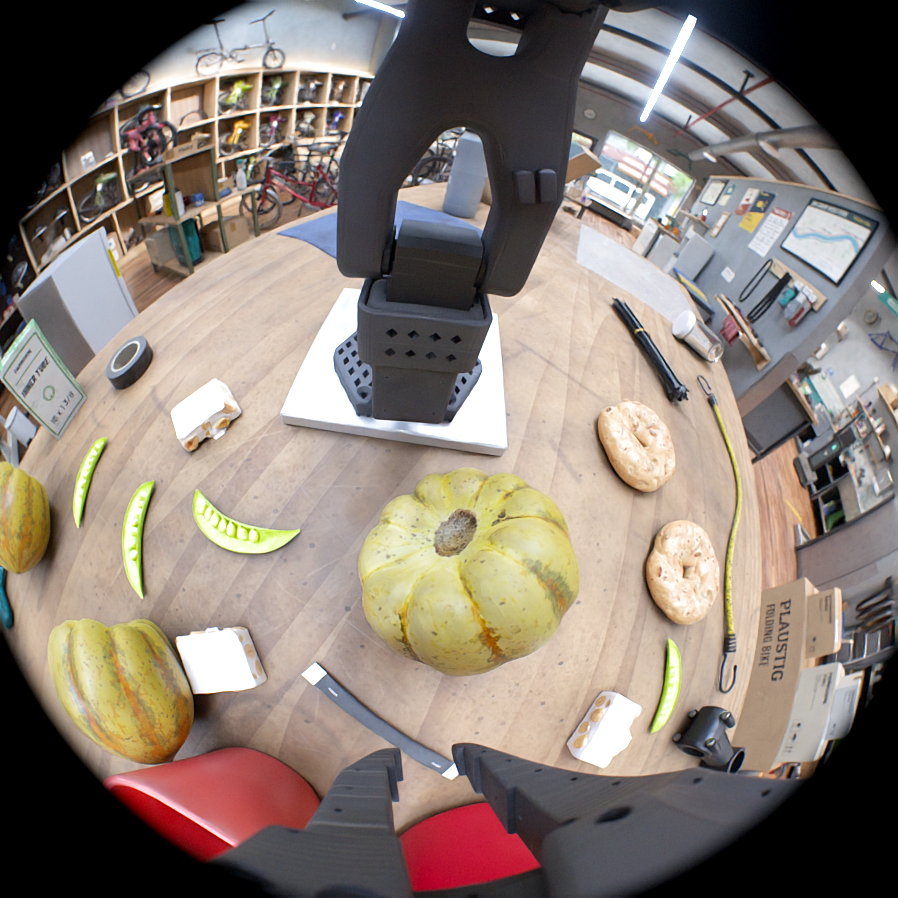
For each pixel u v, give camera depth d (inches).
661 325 17.68
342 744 3.90
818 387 101.51
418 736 4.41
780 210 33.02
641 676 5.81
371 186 2.41
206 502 5.77
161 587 4.38
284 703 4.10
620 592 7.14
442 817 2.80
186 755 2.10
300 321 9.64
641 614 6.87
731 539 8.89
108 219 37.29
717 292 76.24
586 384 11.20
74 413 4.97
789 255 34.02
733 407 15.38
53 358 3.19
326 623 5.40
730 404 15.40
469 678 5.40
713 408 13.65
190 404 6.21
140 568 4.22
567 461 9.03
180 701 2.31
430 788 3.59
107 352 6.74
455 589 3.38
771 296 41.86
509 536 3.72
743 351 56.54
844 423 72.20
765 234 44.23
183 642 3.47
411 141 1.97
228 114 48.06
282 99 65.54
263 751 3.17
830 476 71.36
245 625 4.80
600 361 12.37
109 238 40.97
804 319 31.35
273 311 9.67
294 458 7.14
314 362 8.12
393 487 7.41
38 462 3.33
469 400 8.61
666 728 4.76
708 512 9.54
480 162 14.76
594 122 155.99
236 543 5.60
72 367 23.65
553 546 3.58
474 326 4.09
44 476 3.39
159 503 5.36
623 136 154.96
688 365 15.70
